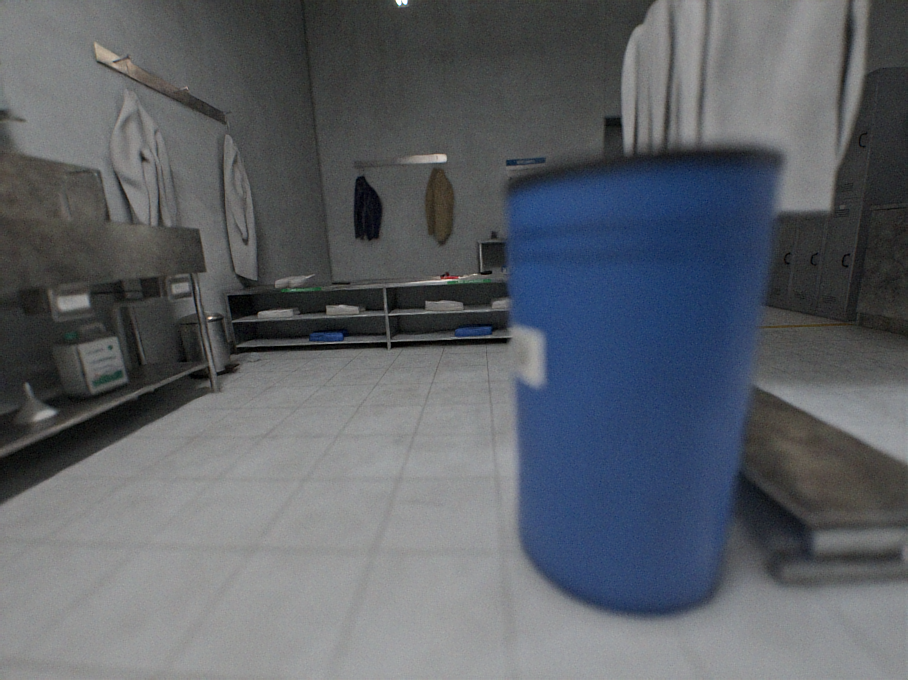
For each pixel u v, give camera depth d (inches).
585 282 23.63
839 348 89.81
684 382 23.19
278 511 42.10
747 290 22.71
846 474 35.28
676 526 25.68
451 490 44.41
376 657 26.00
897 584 28.51
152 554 36.31
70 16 69.59
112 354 63.65
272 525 39.87
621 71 169.02
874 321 106.62
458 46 171.10
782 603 27.93
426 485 45.63
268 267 138.64
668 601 27.23
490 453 52.09
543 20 166.55
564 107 173.90
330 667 25.45
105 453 57.10
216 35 112.17
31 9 62.86
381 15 170.21
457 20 168.76
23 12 61.64
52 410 53.92
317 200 183.63
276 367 99.68
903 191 107.25
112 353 63.66
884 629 25.26
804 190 42.94
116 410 74.68
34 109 63.67
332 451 54.81
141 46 85.76
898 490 32.47
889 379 69.12
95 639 27.77
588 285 23.56
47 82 65.73
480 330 111.07
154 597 31.43
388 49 173.19
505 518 39.26
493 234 184.28
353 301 121.71
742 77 42.30
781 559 29.98
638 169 20.86
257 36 134.35
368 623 28.55
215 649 26.91
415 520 39.67
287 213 153.86
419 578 32.43
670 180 20.57
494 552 34.86
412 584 31.86
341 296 121.60
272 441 58.72
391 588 31.56
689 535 26.03
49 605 30.76
